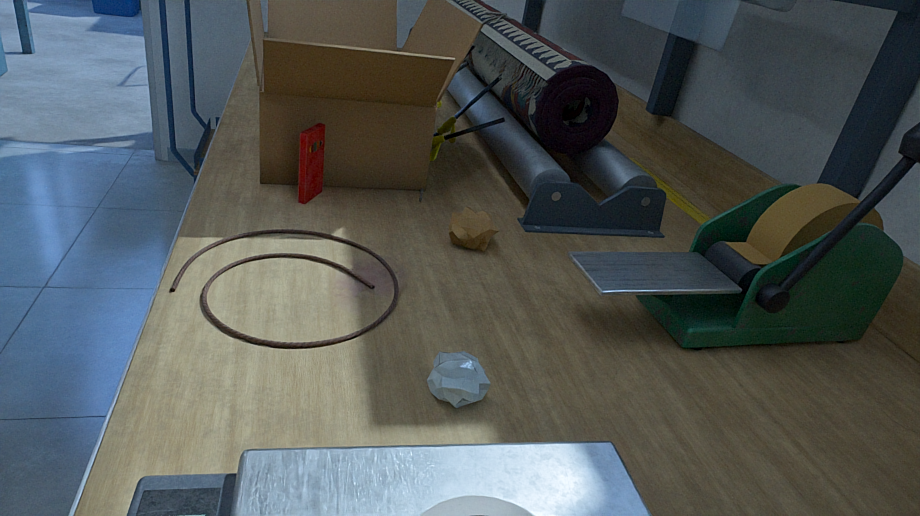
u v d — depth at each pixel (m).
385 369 0.548
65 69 4.008
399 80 0.786
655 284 0.614
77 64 4.145
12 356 1.681
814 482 0.505
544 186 0.833
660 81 1.165
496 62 1.121
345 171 0.873
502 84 1.096
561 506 0.382
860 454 0.545
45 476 1.374
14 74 3.765
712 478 0.492
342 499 0.363
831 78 0.850
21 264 2.059
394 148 0.873
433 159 1.033
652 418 0.545
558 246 0.822
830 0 0.855
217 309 0.588
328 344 0.567
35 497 1.326
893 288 0.731
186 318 0.569
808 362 0.664
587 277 0.611
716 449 0.522
